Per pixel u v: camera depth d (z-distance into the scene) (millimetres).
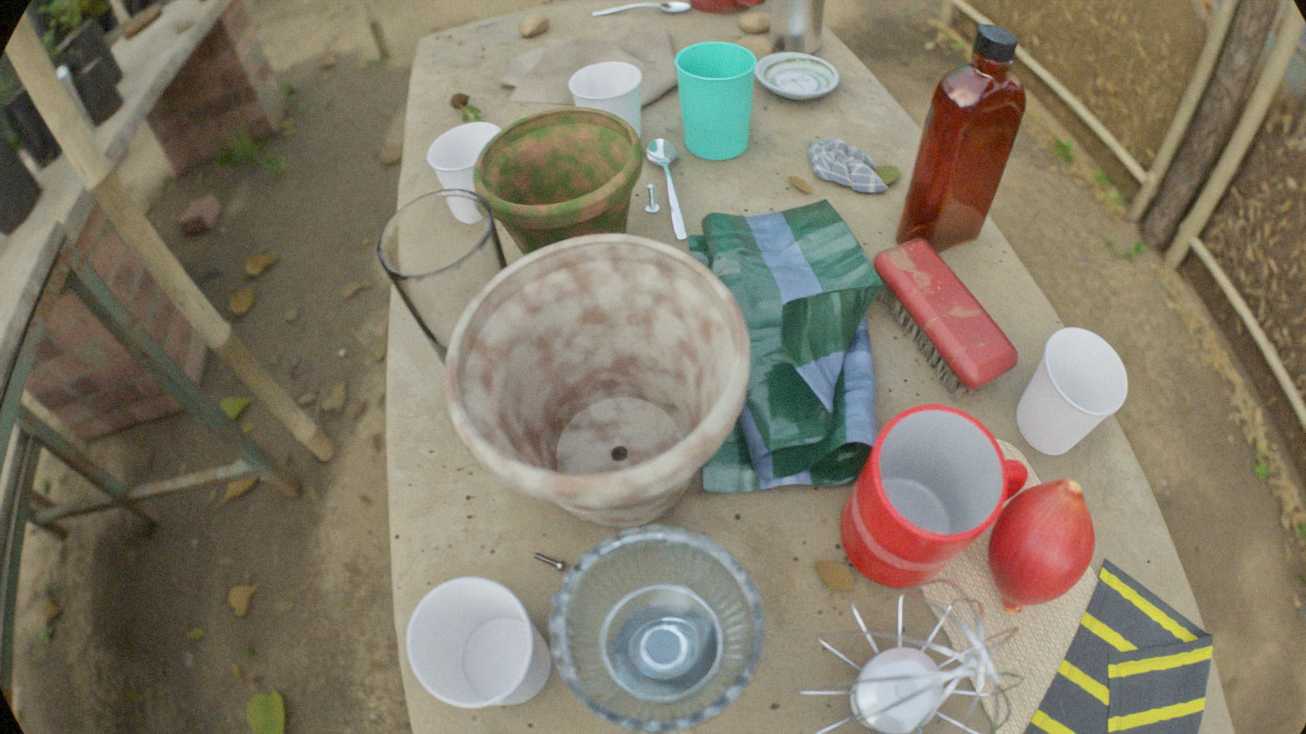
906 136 624
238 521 1107
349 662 954
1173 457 1050
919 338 480
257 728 853
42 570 1020
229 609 1000
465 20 2220
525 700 348
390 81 2013
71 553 1052
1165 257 1335
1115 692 308
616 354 425
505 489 433
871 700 305
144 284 1105
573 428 441
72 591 998
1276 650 766
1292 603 809
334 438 1210
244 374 913
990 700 325
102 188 555
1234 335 1166
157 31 1332
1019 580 318
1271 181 922
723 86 532
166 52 1158
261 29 2654
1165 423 1095
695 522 412
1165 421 1097
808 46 704
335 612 1006
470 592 339
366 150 1770
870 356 458
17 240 780
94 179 540
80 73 901
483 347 356
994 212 1460
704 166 605
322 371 1307
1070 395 430
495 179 479
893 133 627
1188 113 1096
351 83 2051
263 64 1808
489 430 332
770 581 387
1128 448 411
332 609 1009
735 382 306
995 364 413
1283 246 934
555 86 693
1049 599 316
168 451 1210
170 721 857
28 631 923
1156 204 1303
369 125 1852
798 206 568
